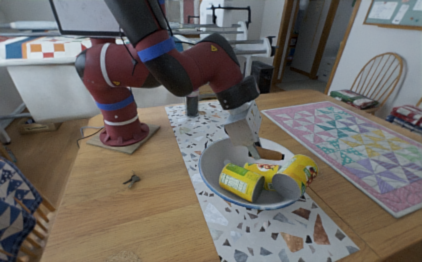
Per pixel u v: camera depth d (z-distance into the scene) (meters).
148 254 0.459
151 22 0.338
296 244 0.485
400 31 1.879
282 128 0.964
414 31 1.786
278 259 0.455
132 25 0.339
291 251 0.471
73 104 1.898
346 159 0.768
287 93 1.387
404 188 0.646
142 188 0.627
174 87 0.393
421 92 1.804
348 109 1.179
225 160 0.666
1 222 0.621
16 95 2.620
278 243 0.486
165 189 0.626
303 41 4.469
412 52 1.821
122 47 0.588
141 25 0.337
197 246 0.477
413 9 1.760
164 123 0.985
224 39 0.447
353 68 2.342
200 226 0.522
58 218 0.532
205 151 0.643
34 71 1.650
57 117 1.911
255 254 0.463
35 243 0.743
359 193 0.630
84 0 0.594
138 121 0.847
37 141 2.115
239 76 0.469
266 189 0.558
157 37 0.349
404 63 1.887
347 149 0.824
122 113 0.765
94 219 0.532
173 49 0.368
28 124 2.173
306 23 4.318
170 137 0.879
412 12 1.772
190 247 0.475
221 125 0.977
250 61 2.484
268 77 3.193
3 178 0.686
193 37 3.549
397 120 1.607
